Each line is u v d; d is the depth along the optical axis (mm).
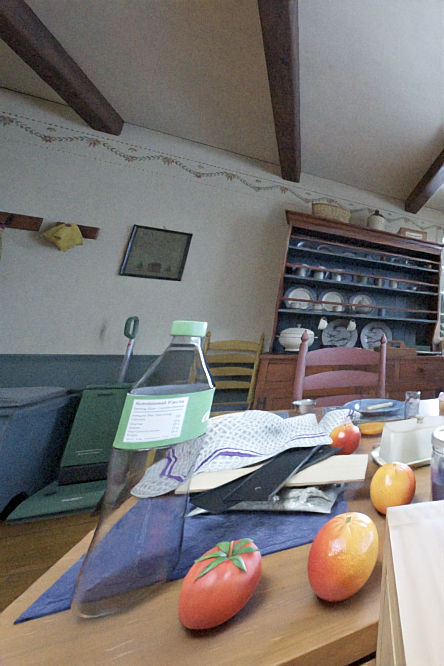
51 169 1897
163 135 2225
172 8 1375
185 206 2209
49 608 226
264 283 2369
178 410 263
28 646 201
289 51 1429
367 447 596
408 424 557
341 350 1246
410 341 2877
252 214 2420
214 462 410
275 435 529
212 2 1344
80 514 1461
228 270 2265
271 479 366
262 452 481
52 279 1808
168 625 219
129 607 232
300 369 1101
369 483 447
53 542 1261
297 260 2509
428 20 1389
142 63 1661
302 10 1364
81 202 1936
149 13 1400
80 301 1849
